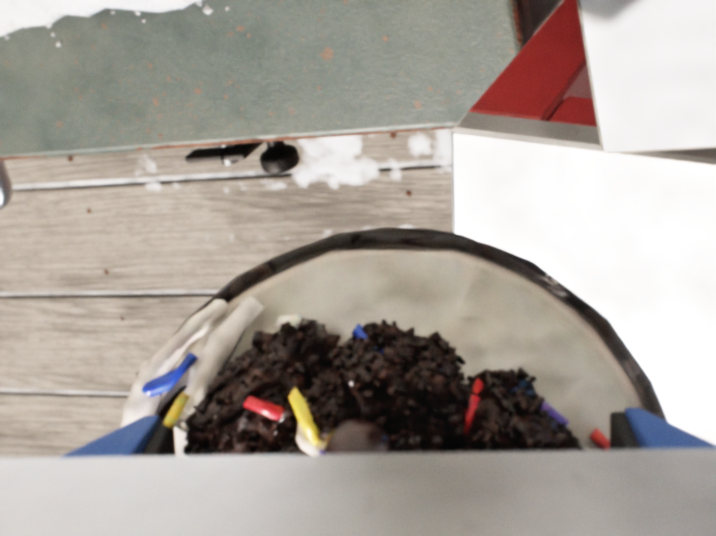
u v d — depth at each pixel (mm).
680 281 429
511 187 438
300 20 632
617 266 436
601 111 382
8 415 1763
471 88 614
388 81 629
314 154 1376
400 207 1365
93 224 1544
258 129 671
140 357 1614
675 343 441
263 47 648
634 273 435
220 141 685
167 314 1563
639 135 380
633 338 446
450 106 622
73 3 658
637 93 375
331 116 651
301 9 629
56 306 1630
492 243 451
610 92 378
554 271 446
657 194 418
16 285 1641
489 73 607
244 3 640
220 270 1500
